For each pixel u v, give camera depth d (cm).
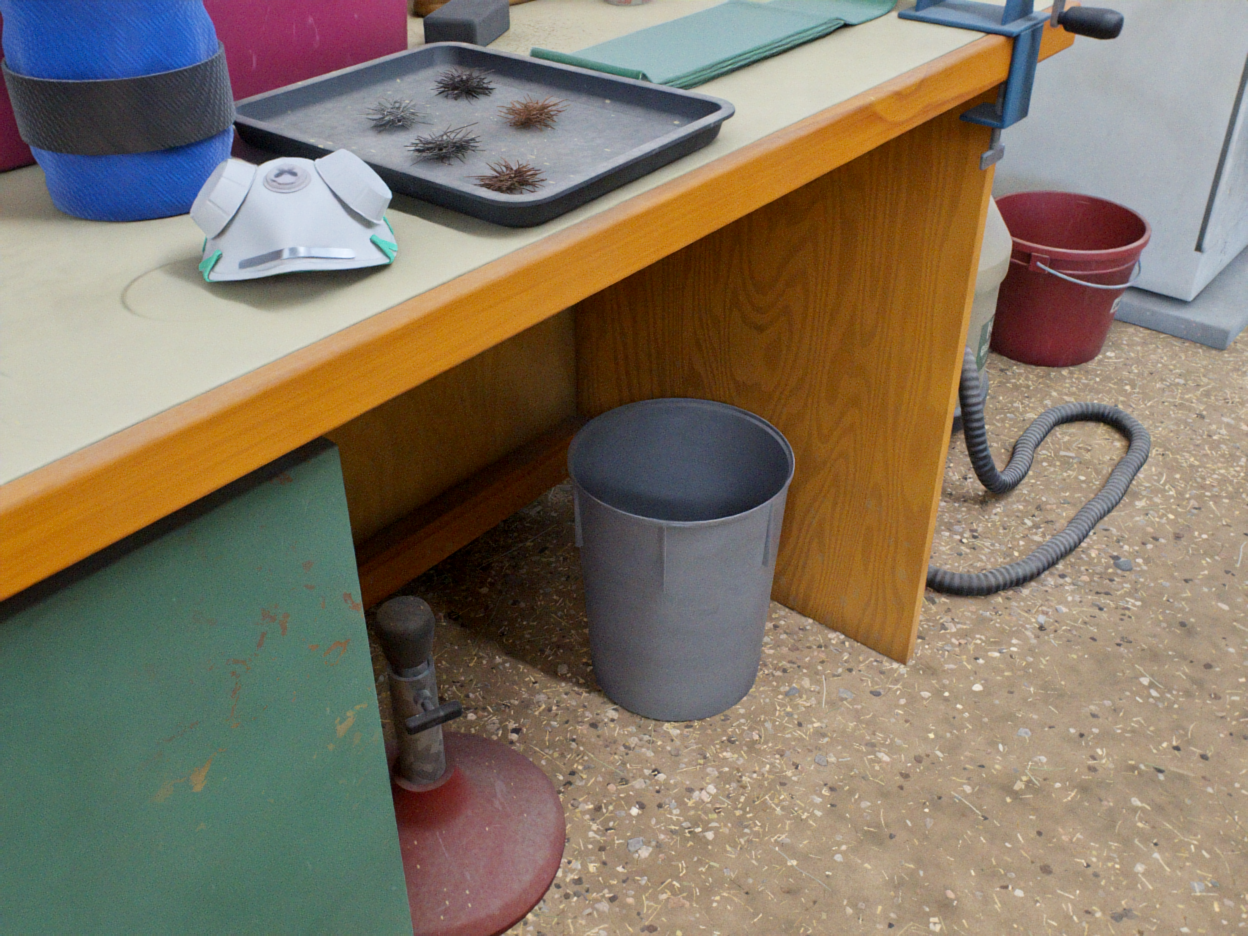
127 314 62.6
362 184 64.5
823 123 86.9
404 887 85.1
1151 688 158.1
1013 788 144.4
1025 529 187.2
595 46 99.1
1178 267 236.0
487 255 68.2
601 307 171.5
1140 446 199.9
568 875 135.1
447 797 131.3
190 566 60.5
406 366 63.0
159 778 63.9
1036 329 224.5
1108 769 146.7
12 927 59.9
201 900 69.6
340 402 60.3
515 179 74.3
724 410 155.2
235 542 62.2
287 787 71.9
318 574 67.7
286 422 58.1
